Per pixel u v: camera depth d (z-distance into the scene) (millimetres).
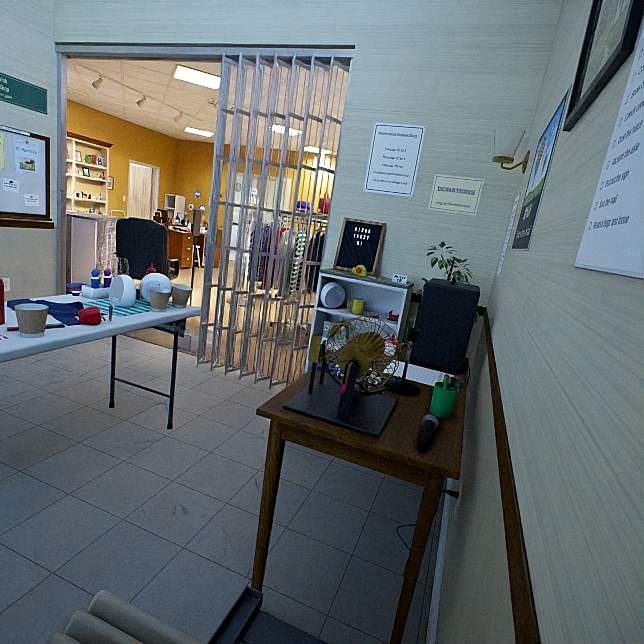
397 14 2535
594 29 851
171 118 8390
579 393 453
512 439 772
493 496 831
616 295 410
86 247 4889
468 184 2552
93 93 7255
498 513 741
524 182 1934
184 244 8178
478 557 839
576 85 912
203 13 2970
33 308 1564
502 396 1030
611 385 371
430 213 2661
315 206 10018
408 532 1891
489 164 2498
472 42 2423
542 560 446
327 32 2696
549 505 466
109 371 3096
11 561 1447
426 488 1134
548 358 636
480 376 1858
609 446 345
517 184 2433
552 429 525
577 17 1331
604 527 320
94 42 3340
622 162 481
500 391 1088
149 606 1363
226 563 1575
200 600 1411
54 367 3020
